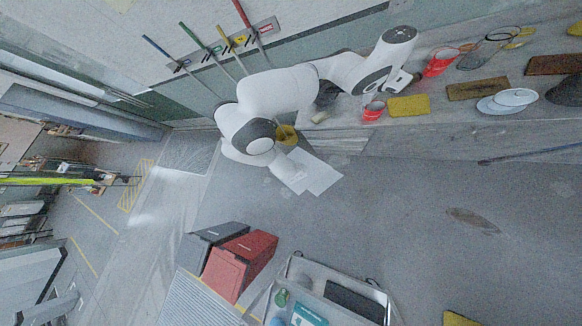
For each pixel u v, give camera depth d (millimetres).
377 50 308
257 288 1452
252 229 1684
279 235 1532
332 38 716
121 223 2937
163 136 3420
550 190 915
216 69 1063
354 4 571
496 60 547
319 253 1327
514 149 738
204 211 2092
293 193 1618
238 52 883
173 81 1305
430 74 613
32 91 1967
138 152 3717
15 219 4722
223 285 962
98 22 816
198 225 2053
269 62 886
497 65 541
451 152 919
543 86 473
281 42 776
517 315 824
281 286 946
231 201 1946
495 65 543
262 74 238
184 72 1153
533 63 491
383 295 970
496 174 1032
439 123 560
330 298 1055
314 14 625
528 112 468
